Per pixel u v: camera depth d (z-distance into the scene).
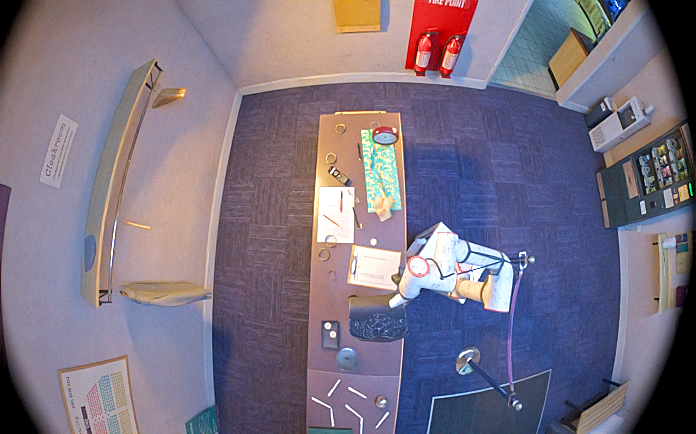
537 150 2.147
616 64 1.061
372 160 1.473
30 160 0.453
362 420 1.078
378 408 1.094
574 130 2.092
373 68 2.485
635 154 1.060
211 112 2.320
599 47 1.141
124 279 1.191
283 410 1.913
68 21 0.480
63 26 0.458
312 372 1.210
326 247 1.386
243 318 2.224
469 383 1.708
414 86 2.586
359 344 1.218
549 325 1.652
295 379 1.994
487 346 1.775
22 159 0.395
